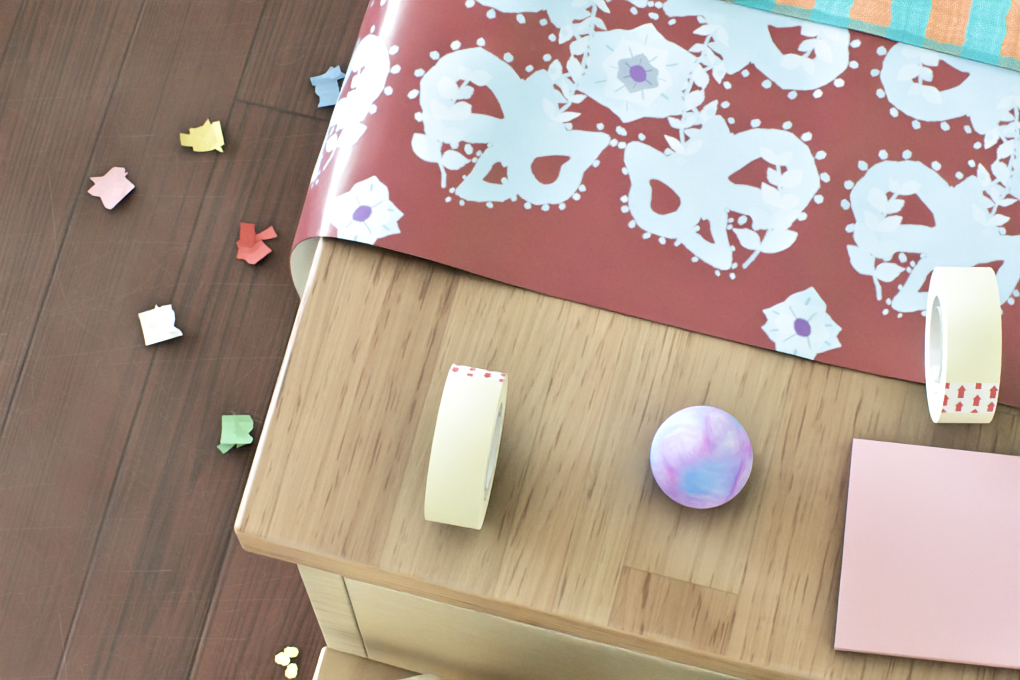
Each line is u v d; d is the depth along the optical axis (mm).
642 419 985
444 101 1013
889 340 992
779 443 982
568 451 981
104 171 1829
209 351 1790
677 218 1007
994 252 1002
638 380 989
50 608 1739
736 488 953
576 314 997
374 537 972
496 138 1011
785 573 967
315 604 1072
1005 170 1012
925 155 1014
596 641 991
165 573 1745
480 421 928
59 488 1763
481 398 932
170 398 1781
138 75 1850
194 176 1828
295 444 983
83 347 1792
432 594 985
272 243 1813
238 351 1790
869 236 1004
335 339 995
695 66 1025
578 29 1028
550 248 1003
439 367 991
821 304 996
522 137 1013
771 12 1032
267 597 1740
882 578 960
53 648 1731
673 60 1026
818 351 991
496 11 1025
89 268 1808
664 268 1001
